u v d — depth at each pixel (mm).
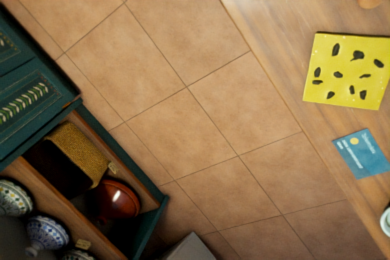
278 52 490
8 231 1533
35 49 1567
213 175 1720
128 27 1394
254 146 1547
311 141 557
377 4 402
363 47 448
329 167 575
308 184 1581
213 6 1249
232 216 1849
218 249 2044
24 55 1453
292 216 1723
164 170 1801
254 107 1434
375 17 433
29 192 1439
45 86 1481
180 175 1787
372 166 550
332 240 1736
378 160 541
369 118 507
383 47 441
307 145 1465
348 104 496
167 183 1851
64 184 1767
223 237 1972
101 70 1552
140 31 1388
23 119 1350
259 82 1364
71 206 1436
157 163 1786
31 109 1392
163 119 1609
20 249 1544
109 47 1472
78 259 1523
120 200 1733
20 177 1396
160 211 1813
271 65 504
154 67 1464
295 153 1506
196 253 1936
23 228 1583
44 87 1476
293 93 519
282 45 483
